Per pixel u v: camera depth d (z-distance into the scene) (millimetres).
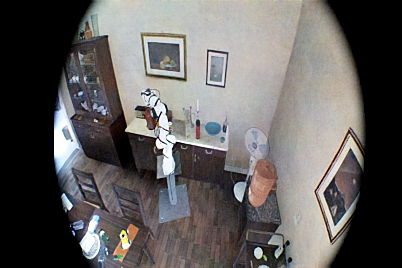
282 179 1761
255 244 1416
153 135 2253
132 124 2403
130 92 2499
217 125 2450
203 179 2595
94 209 1469
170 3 1758
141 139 2351
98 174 2686
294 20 1634
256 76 2058
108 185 2554
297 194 1375
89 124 2390
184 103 2449
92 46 1822
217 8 1722
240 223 2178
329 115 1024
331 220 855
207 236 2148
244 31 1804
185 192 2617
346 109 841
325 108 1080
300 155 1409
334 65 979
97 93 2579
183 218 2307
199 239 2109
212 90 2263
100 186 2515
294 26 1667
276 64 1932
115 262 1165
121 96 2567
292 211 1422
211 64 2067
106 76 2151
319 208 1020
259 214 1649
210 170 2454
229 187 2775
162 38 1977
